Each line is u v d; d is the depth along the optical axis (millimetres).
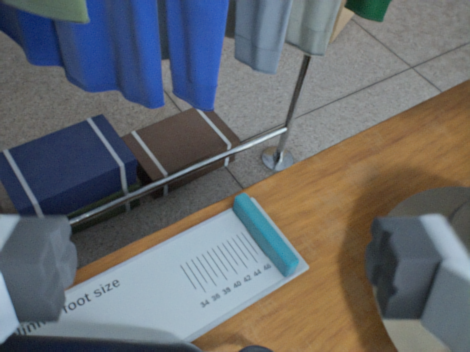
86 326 448
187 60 653
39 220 101
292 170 603
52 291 97
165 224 1379
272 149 1599
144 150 1398
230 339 462
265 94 1773
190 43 616
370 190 598
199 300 476
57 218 102
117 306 463
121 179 1263
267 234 498
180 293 478
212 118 1510
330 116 1740
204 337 460
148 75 674
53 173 1175
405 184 610
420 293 96
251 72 1842
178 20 607
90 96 1662
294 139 1648
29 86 1658
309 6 710
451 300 91
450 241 96
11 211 1348
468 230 401
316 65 1915
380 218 103
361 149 640
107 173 1203
